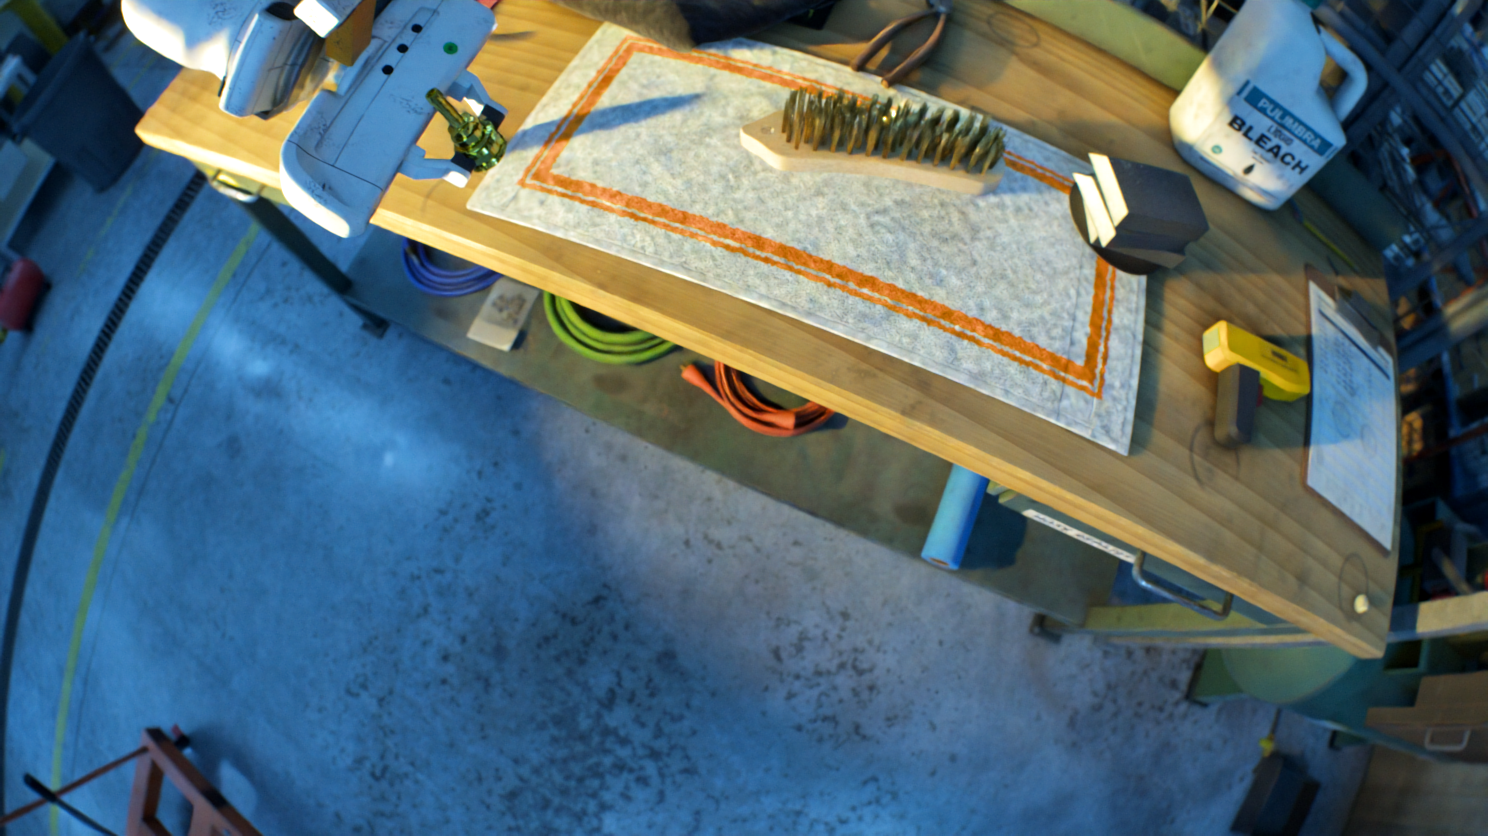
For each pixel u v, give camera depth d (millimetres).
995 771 1137
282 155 282
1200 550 415
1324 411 440
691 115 553
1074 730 1150
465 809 1146
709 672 1239
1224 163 498
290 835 1100
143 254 1683
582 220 519
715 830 1131
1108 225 454
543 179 535
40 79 1322
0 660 1176
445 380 1456
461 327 1276
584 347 1227
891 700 1204
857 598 1275
